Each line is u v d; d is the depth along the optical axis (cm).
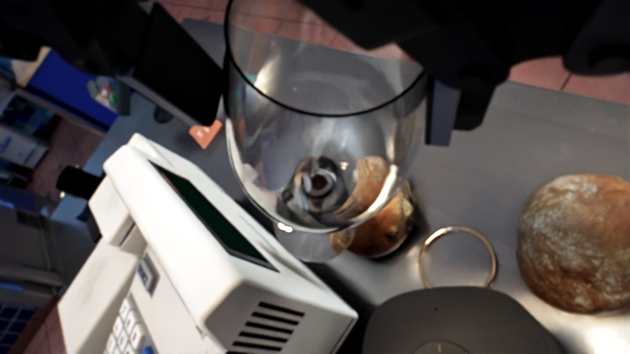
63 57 8.9
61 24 6.3
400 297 21.4
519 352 16.8
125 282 44.5
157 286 40.0
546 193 26.6
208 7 335.1
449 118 8.6
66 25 6.4
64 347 244.4
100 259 49.5
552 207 25.5
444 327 18.9
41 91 255.3
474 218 34.2
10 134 423.4
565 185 26.0
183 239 25.0
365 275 38.4
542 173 32.3
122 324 42.8
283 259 32.5
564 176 27.2
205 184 44.4
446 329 18.8
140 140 47.1
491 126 36.8
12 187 335.5
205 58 12.2
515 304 17.9
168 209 27.8
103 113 260.6
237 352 23.2
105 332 45.4
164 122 81.7
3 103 412.1
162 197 29.2
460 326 18.5
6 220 93.0
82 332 44.7
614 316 25.9
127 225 42.0
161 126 81.8
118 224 41.5
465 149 37.5
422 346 19.1
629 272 22.5
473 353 17.7
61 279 79.2
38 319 273.5
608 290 23.2
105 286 45.9
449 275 33.5
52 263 86.7
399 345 19.8
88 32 7.3
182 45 11.1
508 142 35.2
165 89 10.6
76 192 79.9
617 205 23.6
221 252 23.4
